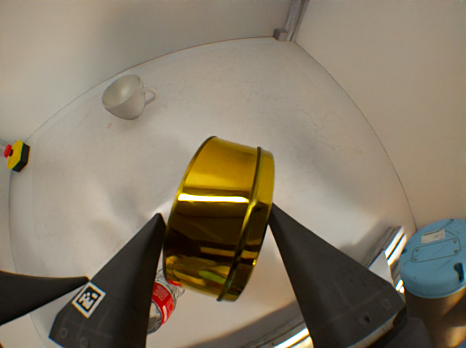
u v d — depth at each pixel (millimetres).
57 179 226
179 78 330
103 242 209
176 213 89
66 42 157
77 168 241
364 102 341
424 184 235
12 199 178
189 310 195
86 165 245
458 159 129
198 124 293
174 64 347
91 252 199
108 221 222
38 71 149
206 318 193
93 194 231
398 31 147
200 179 98
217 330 187
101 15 165
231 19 337
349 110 360
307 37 392
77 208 218
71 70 223
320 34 344
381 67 242
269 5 318
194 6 262
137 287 52
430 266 53
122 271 54
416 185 261
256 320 198
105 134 270
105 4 148
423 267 59
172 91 315
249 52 388
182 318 189
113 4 160
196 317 192
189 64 349
